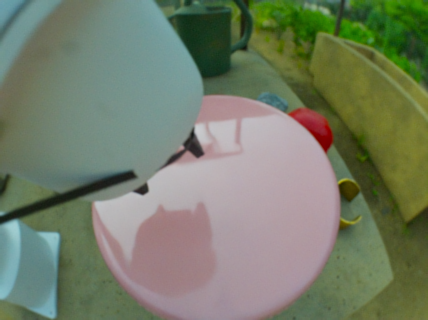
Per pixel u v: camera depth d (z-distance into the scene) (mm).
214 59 431
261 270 87
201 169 131
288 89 427
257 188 120
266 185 121
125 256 93
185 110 53
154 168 57
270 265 88
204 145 146
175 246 98
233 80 452
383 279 142
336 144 1387
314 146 141
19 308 114
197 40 391
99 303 157
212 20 355
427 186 623
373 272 154
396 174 949
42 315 124
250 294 79
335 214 103
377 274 150
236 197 116
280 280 82
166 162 60
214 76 469
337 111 1638
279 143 144
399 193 913
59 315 133
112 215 110
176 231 104
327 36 1460
